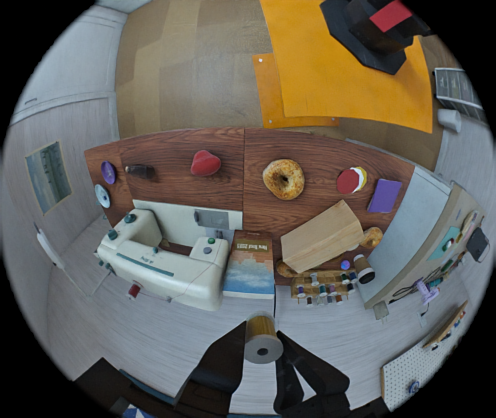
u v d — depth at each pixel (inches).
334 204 13.68
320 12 3.55
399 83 5.09
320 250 12.42
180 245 19.92
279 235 16.58
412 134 26.74
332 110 8.08
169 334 14.33
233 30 21.23
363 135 32.41
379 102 6.74
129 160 13.46
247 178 13.37
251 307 20.03
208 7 15.41
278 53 6.45
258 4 14.89
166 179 14.32
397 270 12.64
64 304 8.63
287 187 12.28
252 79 29.49
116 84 28.19
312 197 13.60
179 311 18.04
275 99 31.44
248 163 12.62
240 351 2.09
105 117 30.42
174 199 15.59
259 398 7.25
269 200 14.32
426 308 10.47
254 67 27.25
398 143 30.24
